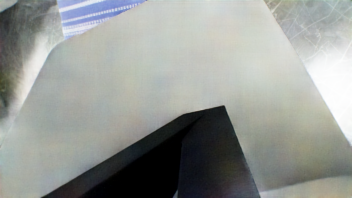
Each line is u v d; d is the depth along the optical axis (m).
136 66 0.110
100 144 0.091
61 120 0.110
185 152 0.052
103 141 0.091
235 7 0.105
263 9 0.105
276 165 0.060
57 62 0.146
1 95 0.559
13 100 0.534
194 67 0.094
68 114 0.110
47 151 0.101
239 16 0.101
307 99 0.072
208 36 0.101
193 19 0.113
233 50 0.090
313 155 0.059
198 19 0.111
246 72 0.082
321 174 0.056
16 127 0.123
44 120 0.116
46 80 0.139
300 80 0.077
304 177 0.056
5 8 0.444
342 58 0.208
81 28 0.355
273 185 0.058
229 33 0.097
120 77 0.110
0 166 0.109
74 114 0.108
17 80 0.508
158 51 0.109
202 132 0.056
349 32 0.202
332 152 0.060
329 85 0.217
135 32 0.128
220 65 0.089
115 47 0.127
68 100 0.117
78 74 0.127
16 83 0.513
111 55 0.124
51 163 0.096
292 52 0.088
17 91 0.516
